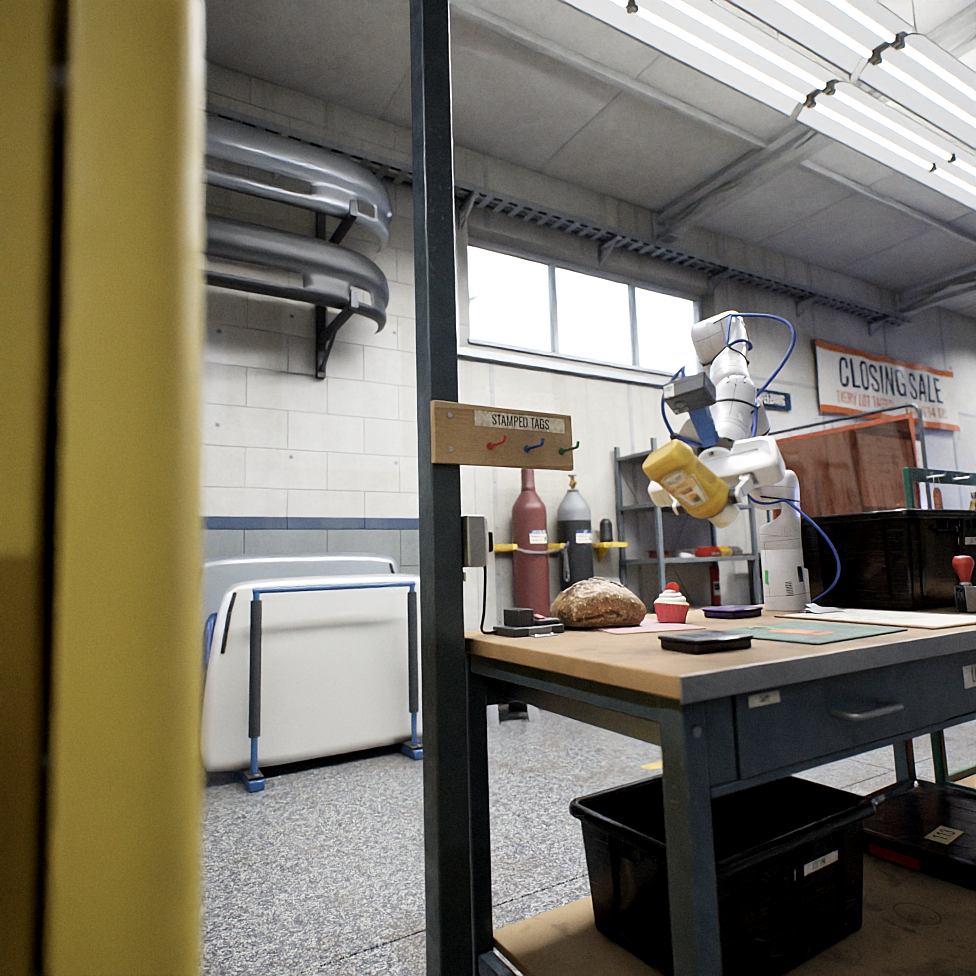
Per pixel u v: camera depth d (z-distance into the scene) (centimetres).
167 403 27.1
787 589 150.2
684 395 97.0
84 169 26.4
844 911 110.6
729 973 95.4
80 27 26.9
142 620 25.6
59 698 24.0
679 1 271.2
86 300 25.9
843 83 323.4
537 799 243.3
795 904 104.4
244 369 349.8
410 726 310.8
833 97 335.3
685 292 555.9
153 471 26.5
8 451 24.0
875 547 145.6
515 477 430.0
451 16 334.9
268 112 373.4
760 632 106.6
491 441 117.0
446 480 113.4
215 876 190.2
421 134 120.5
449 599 111.0
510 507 425.4
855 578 150.9
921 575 142.1
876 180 495.0
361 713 299.4
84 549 24.9
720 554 472.2
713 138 439.0
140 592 25.7
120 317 26.5
